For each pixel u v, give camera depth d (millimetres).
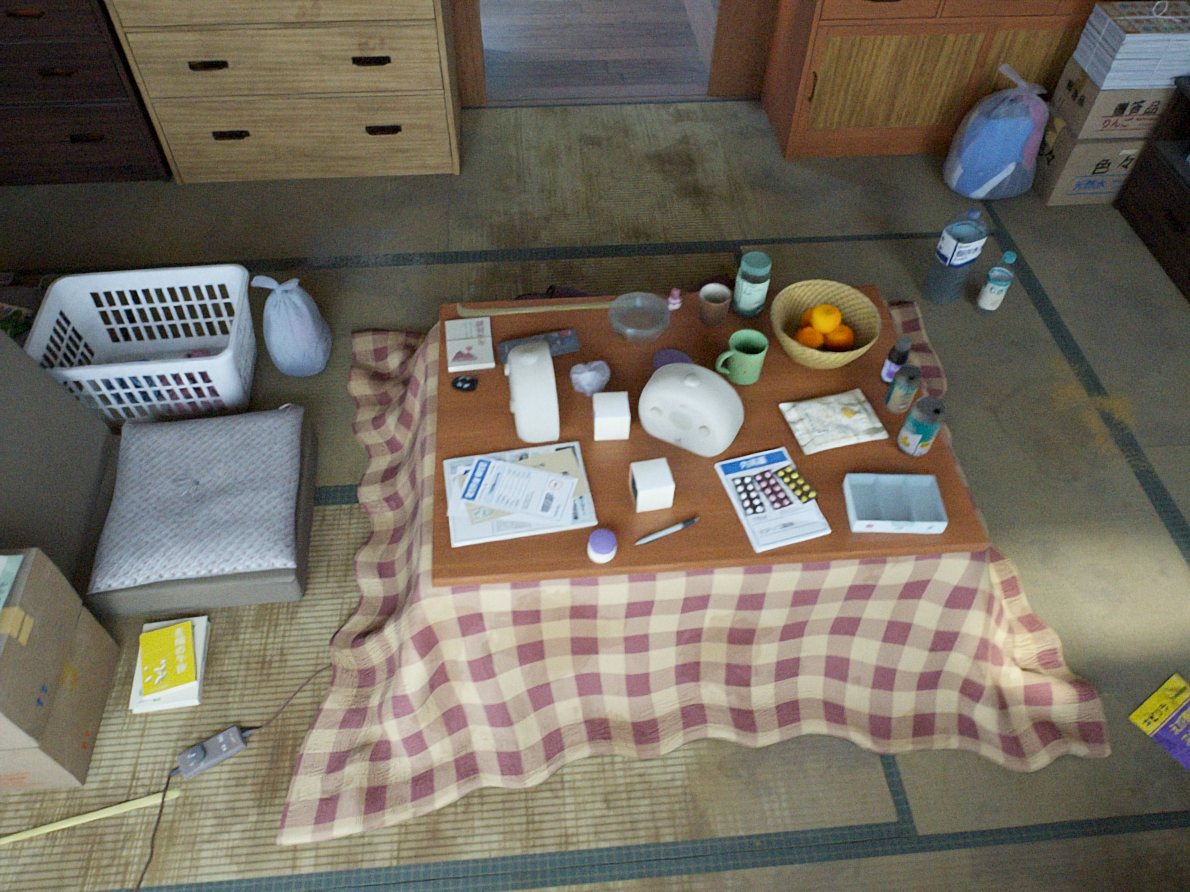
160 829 1687
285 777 1754
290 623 1969
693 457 1798
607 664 1807
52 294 2269
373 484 2187
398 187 3015
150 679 1839
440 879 1645
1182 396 2461
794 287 2022
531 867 1657
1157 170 2795
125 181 3007
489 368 1947
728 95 3433
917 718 1827
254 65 2709
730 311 2079
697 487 1750
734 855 1677
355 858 1662
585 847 1682
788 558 1654
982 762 1799
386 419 2281
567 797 1740
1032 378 2494
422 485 1793
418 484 2034
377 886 1631
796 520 1693
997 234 2911
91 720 1768
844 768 1786
